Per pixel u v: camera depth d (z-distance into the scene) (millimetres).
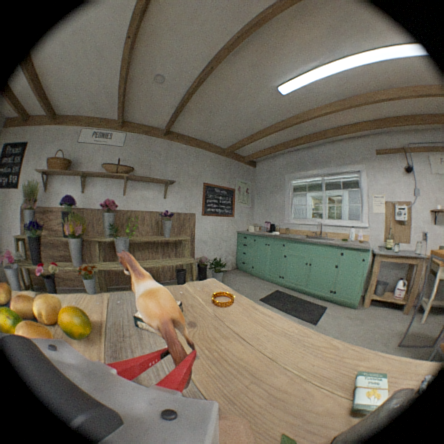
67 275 1218
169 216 1966
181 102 1377
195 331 271
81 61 398
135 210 1936
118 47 469
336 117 1383
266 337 255
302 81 942
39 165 869
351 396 61
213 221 2840
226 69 976
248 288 2247
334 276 1545
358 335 813
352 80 710
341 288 1441
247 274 2892
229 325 302
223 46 684
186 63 870
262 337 256
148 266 1531
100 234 1602
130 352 167
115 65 655
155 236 2015
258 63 869
